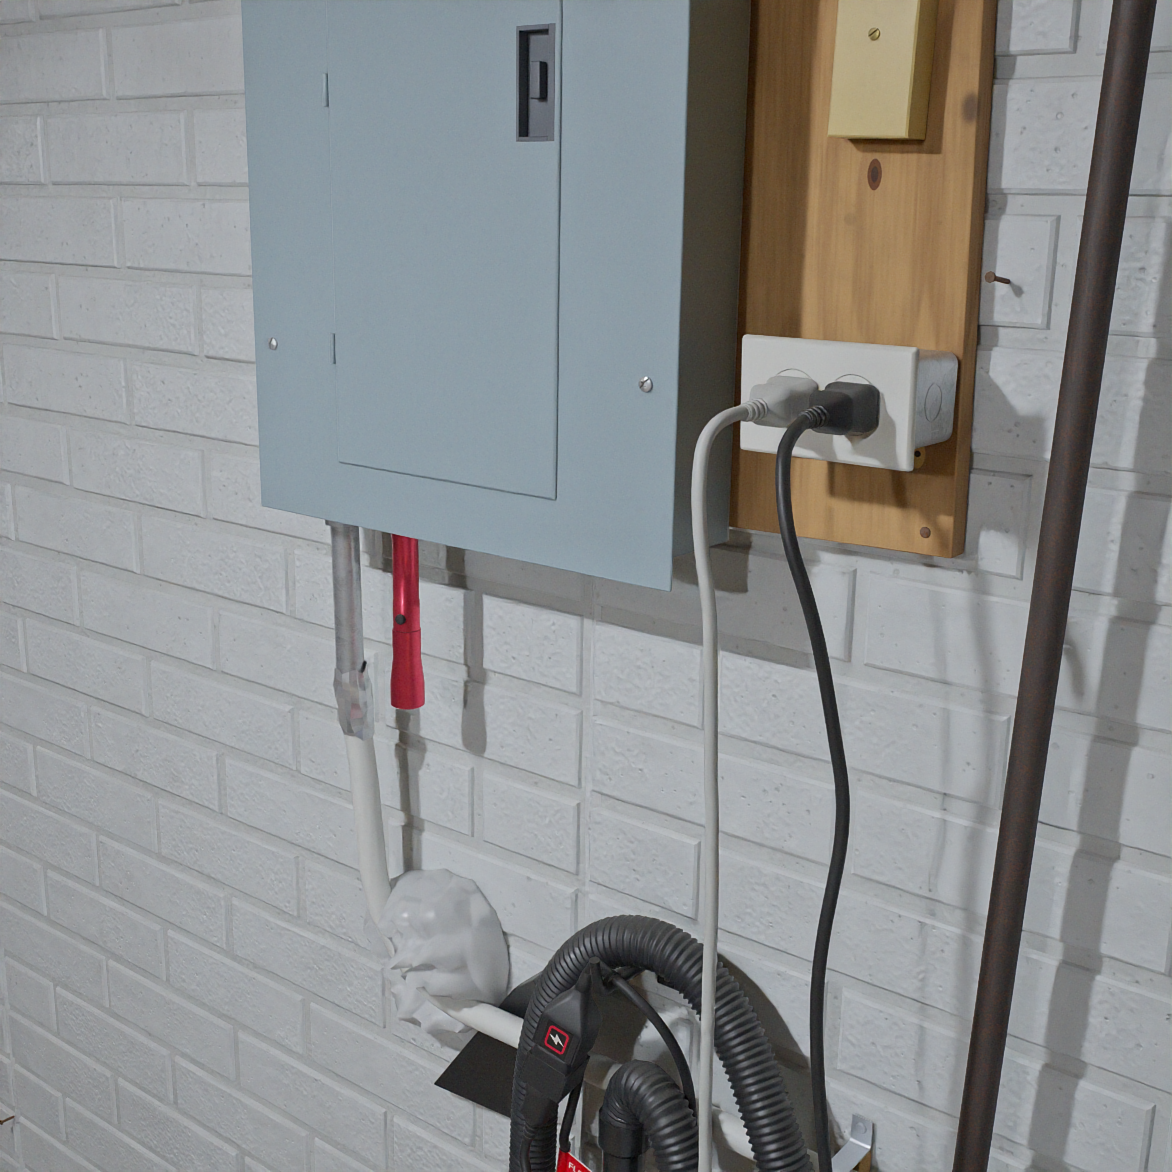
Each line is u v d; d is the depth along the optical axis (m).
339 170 1.025
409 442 1.033
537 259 0.930
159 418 1.400
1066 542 0.806
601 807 1.147
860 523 0.929
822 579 0.978
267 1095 1.505
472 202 0.955
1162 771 0.859
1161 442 0.824
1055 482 0.801
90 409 1.469
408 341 1.015
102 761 1.580
